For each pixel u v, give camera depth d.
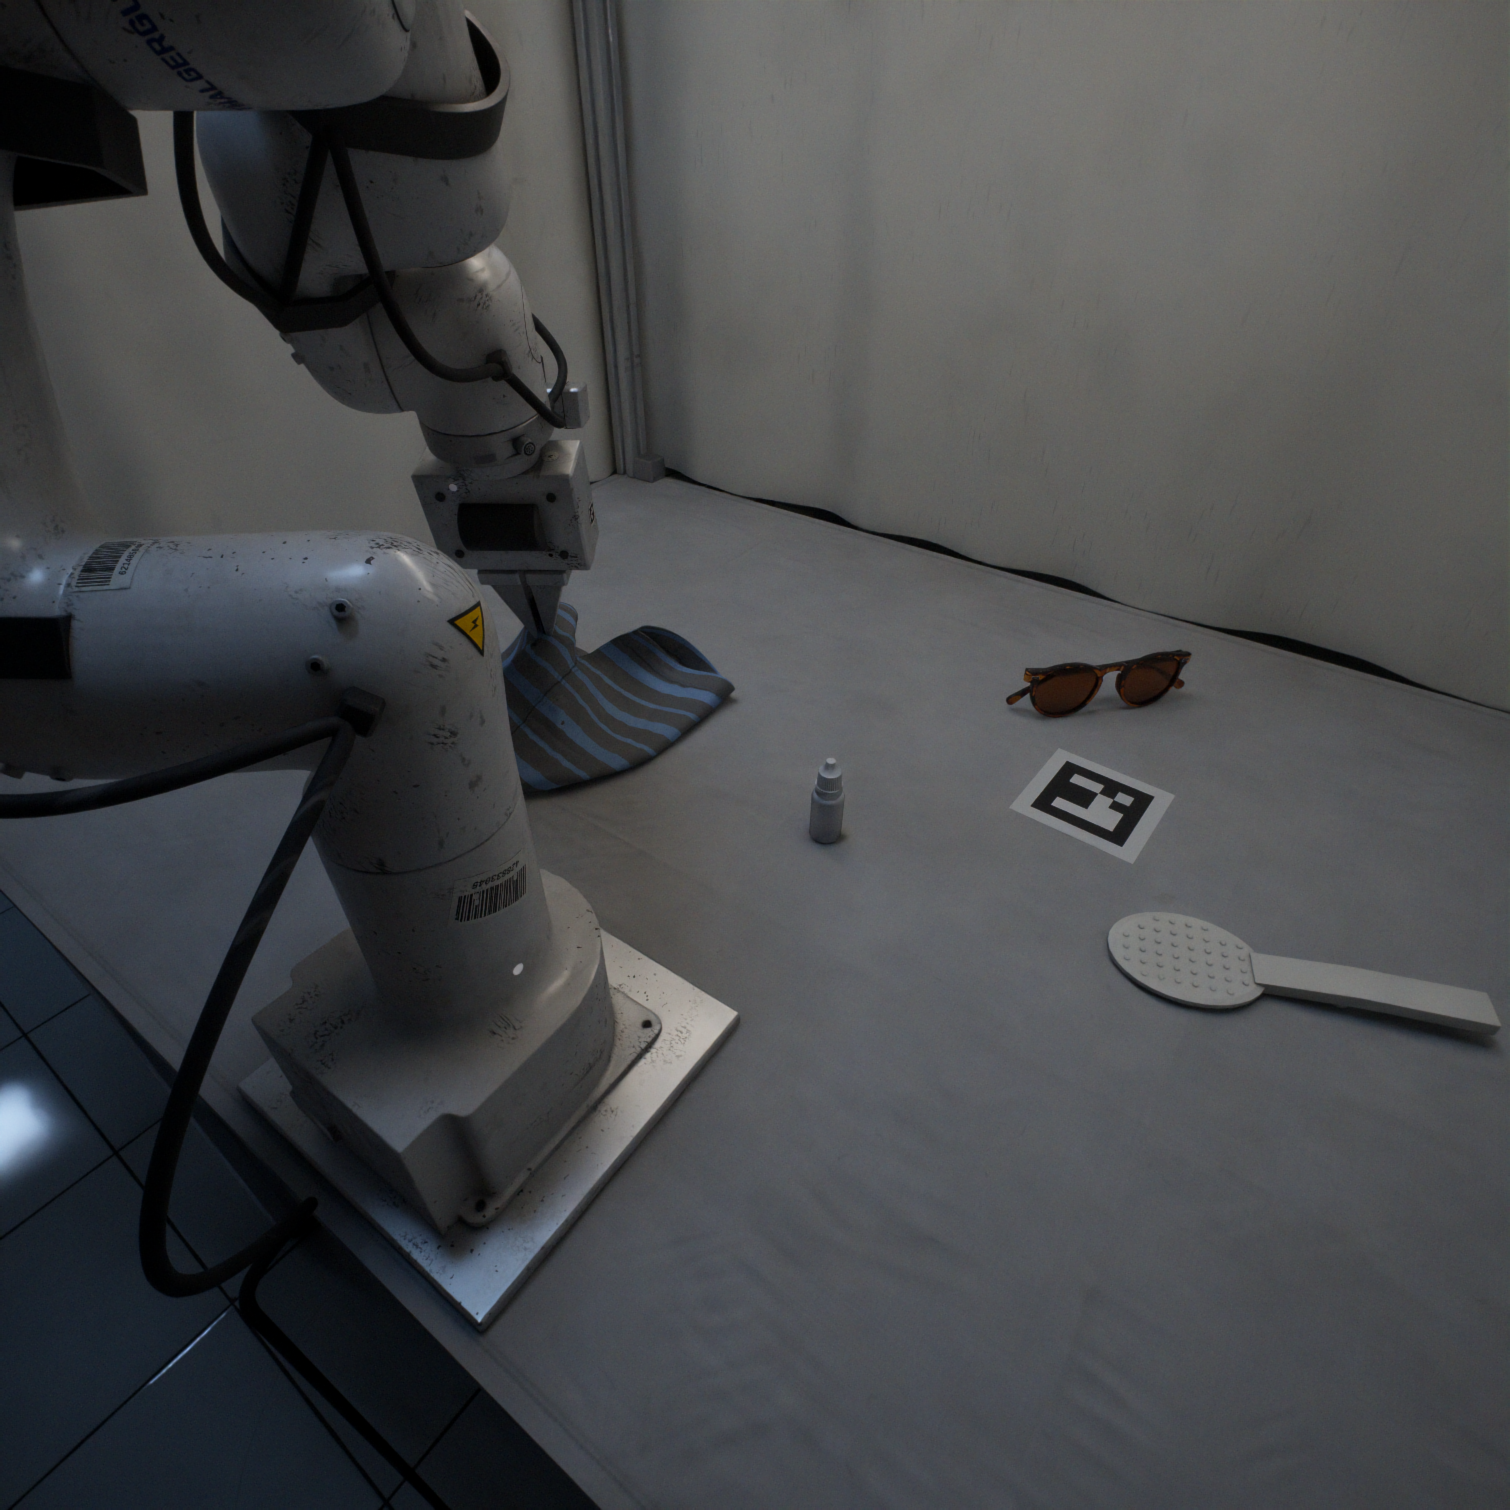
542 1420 0.332
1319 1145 0.417
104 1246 1.056
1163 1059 0.453
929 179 0.761
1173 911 0.533
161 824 0.592
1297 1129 0.423
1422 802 0.613
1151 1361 0.347
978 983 0.491
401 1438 0.908
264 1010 0.378
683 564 0.905
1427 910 0.534
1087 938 0.516
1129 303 0.724
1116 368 0.755
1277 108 0.599
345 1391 0.941
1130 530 0.805
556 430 1.030
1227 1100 0.435
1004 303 0.772
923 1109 0.431
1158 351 0.722
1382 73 0.565
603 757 0.622
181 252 0.655
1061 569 0.880
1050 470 0.830
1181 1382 0.342
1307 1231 0.386
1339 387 0.668
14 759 0.267
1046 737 0.672
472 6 0.763
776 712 0.697
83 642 0.250
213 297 0.683
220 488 0.739
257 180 0.350
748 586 0.867
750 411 0.985
